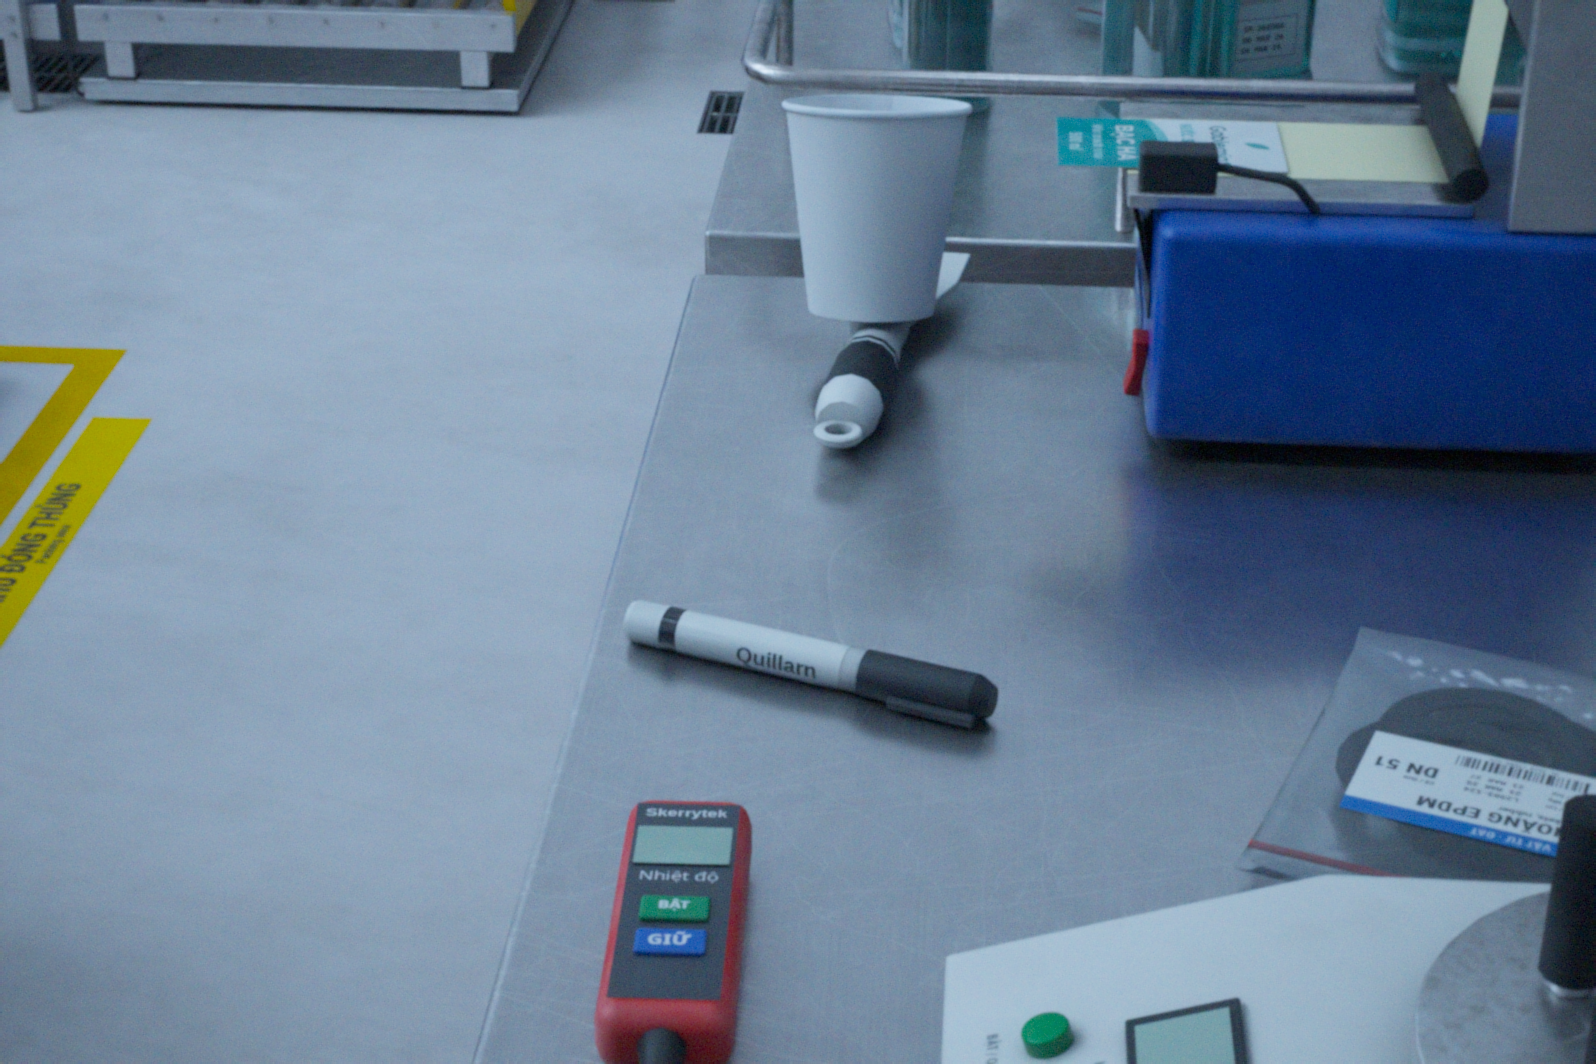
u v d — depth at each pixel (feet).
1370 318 3.450
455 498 9.709
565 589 9.120
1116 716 3.006
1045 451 3.595
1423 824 2.714
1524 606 3.229
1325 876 2.385
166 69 13.506
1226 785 2.884
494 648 8.772
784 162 4.568
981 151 4.619
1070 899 2.700
